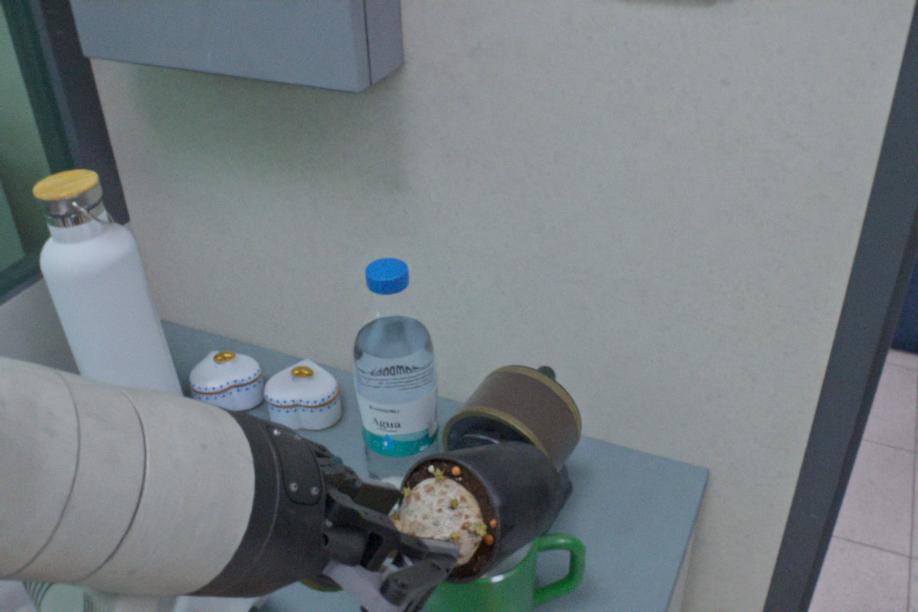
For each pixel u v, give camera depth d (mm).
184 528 302
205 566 317
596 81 615
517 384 655
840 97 552
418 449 685
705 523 786
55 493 261
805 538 747
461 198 715
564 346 749
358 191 756
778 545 764
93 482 272
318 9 595
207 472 310
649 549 679
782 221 611
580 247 691
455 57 651
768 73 563
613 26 590
